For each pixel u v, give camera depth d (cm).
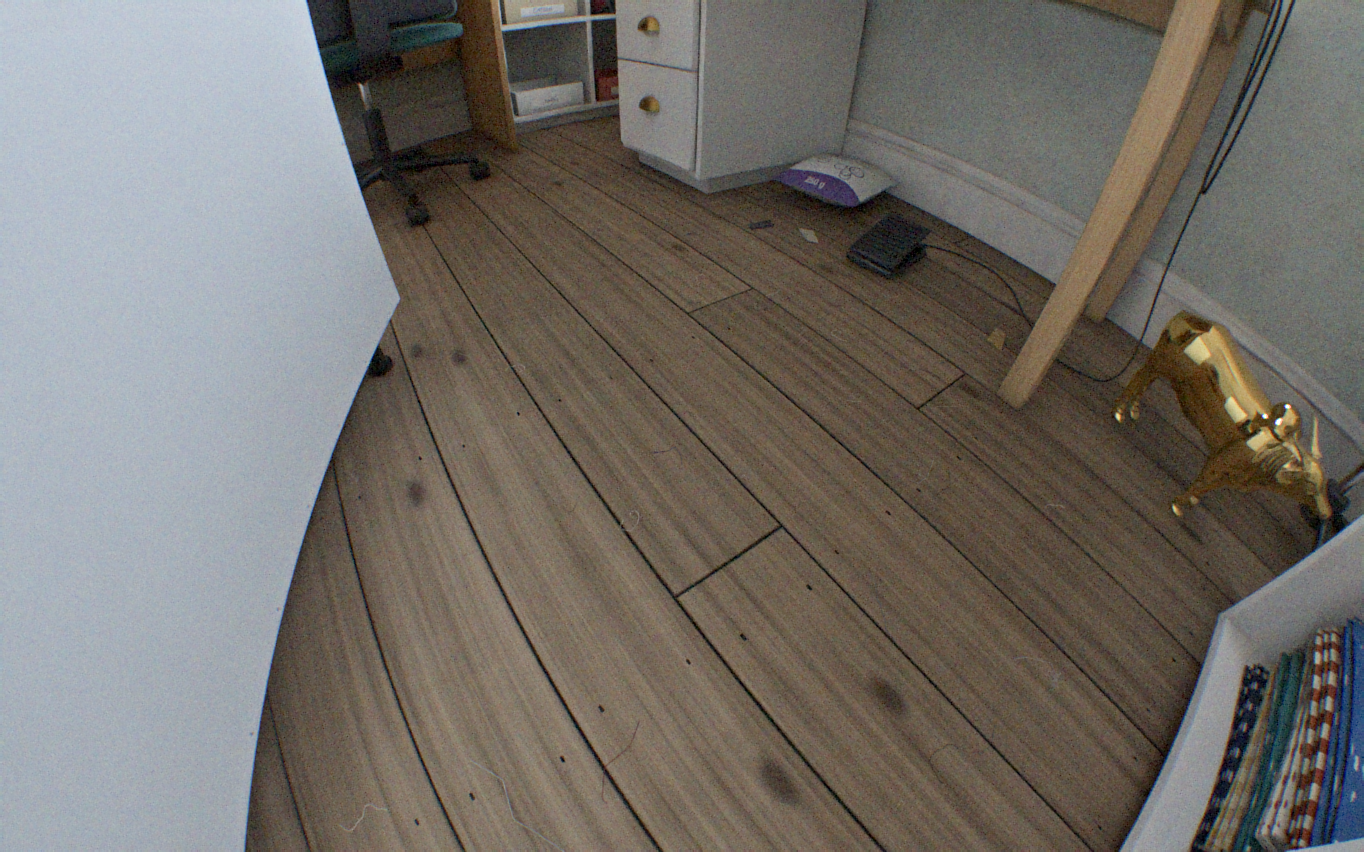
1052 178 88.8
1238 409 44.2
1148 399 73.0
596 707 41.1
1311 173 43.5
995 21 78.7
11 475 11.7
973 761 37.4
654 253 94.6
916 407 68.2
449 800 34.2
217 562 27.6
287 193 37.6
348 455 58.8
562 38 157.4
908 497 57.6
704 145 103.9
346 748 35.7
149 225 21.2
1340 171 38.7
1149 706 38.7
